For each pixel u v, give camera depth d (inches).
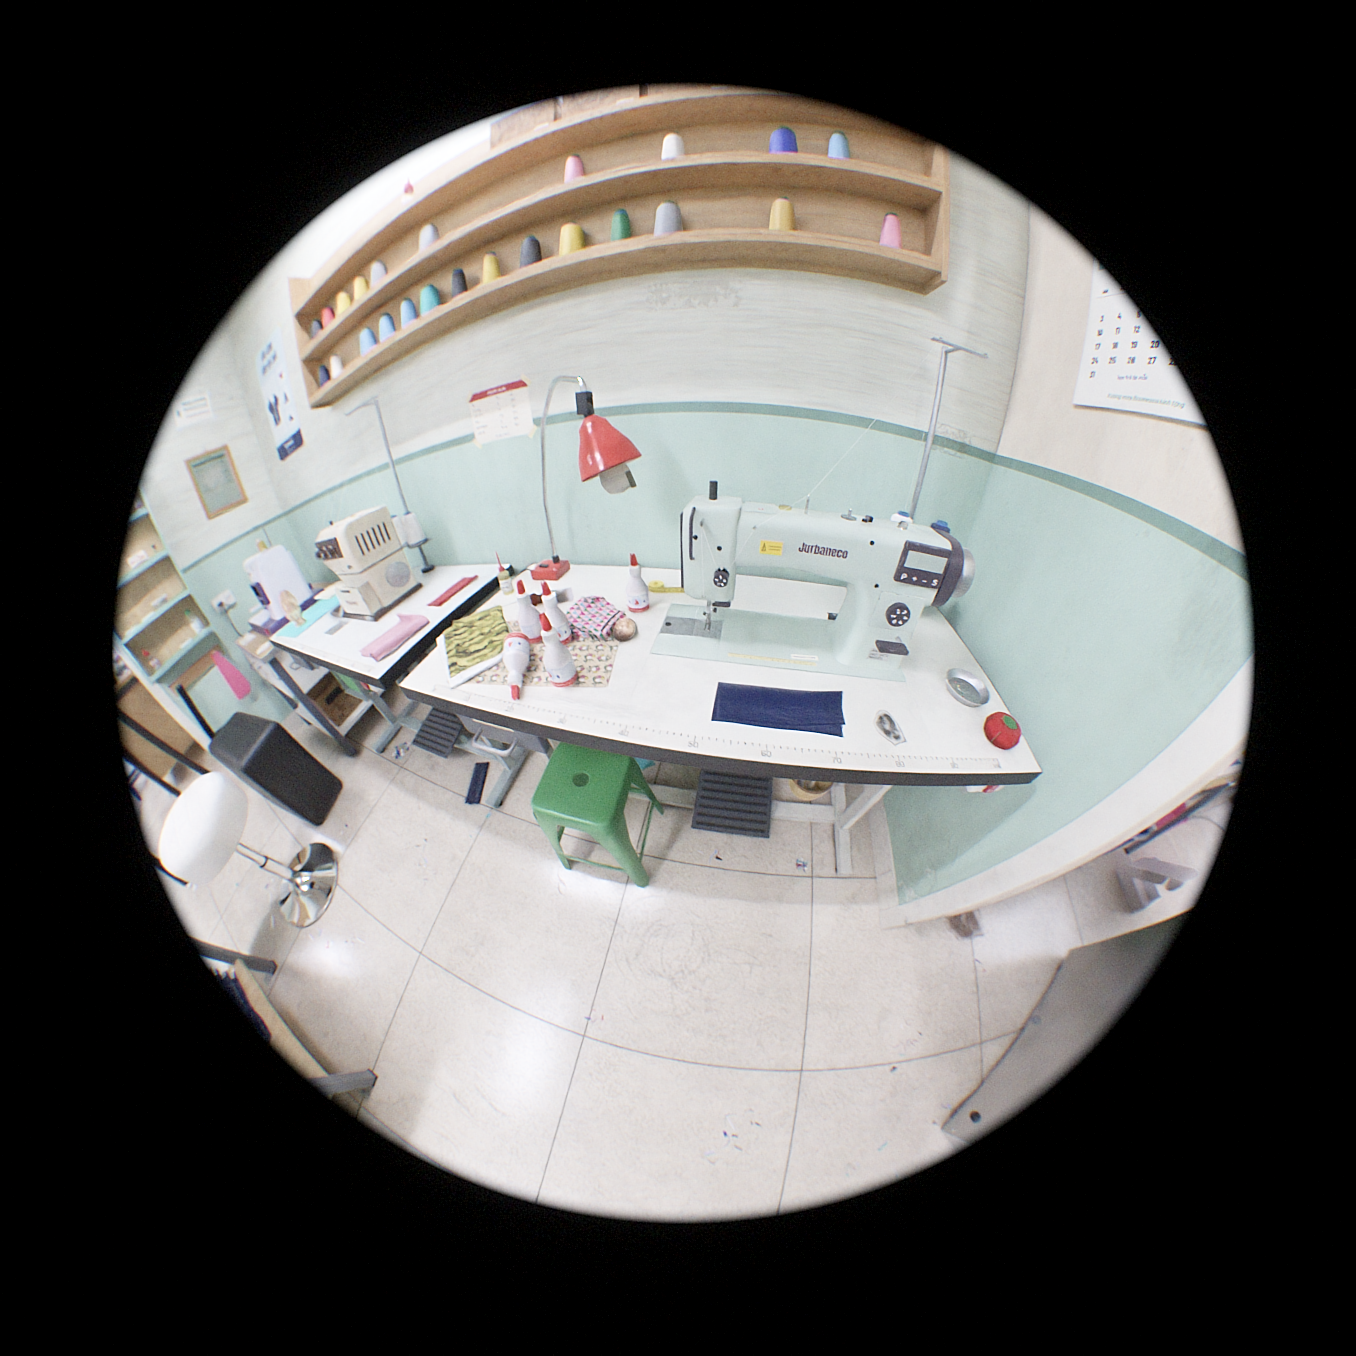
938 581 15.82
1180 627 5.02
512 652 19.69
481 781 43.76
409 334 16.71
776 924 29.56
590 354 21.07
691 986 24.41
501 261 14.46
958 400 17.18
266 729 24.98
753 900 32.12
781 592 29.41
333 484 32.10
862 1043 17.00
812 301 15.58
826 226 10.77
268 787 23.40
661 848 37.79
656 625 25.15
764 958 26.51
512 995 21.71
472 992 20.91
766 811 38.02
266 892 19.60
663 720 17.82
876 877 32.40
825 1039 18.24
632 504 30.24
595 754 29.61
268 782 23.53
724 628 24.49
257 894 18.50
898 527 16.16
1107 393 6.28
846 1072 14.77
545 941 27.42
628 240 12.21
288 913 18.85
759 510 17.31
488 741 38.97
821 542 16.91
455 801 40.76
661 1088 15.28
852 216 9.60
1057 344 8.33
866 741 16.17
